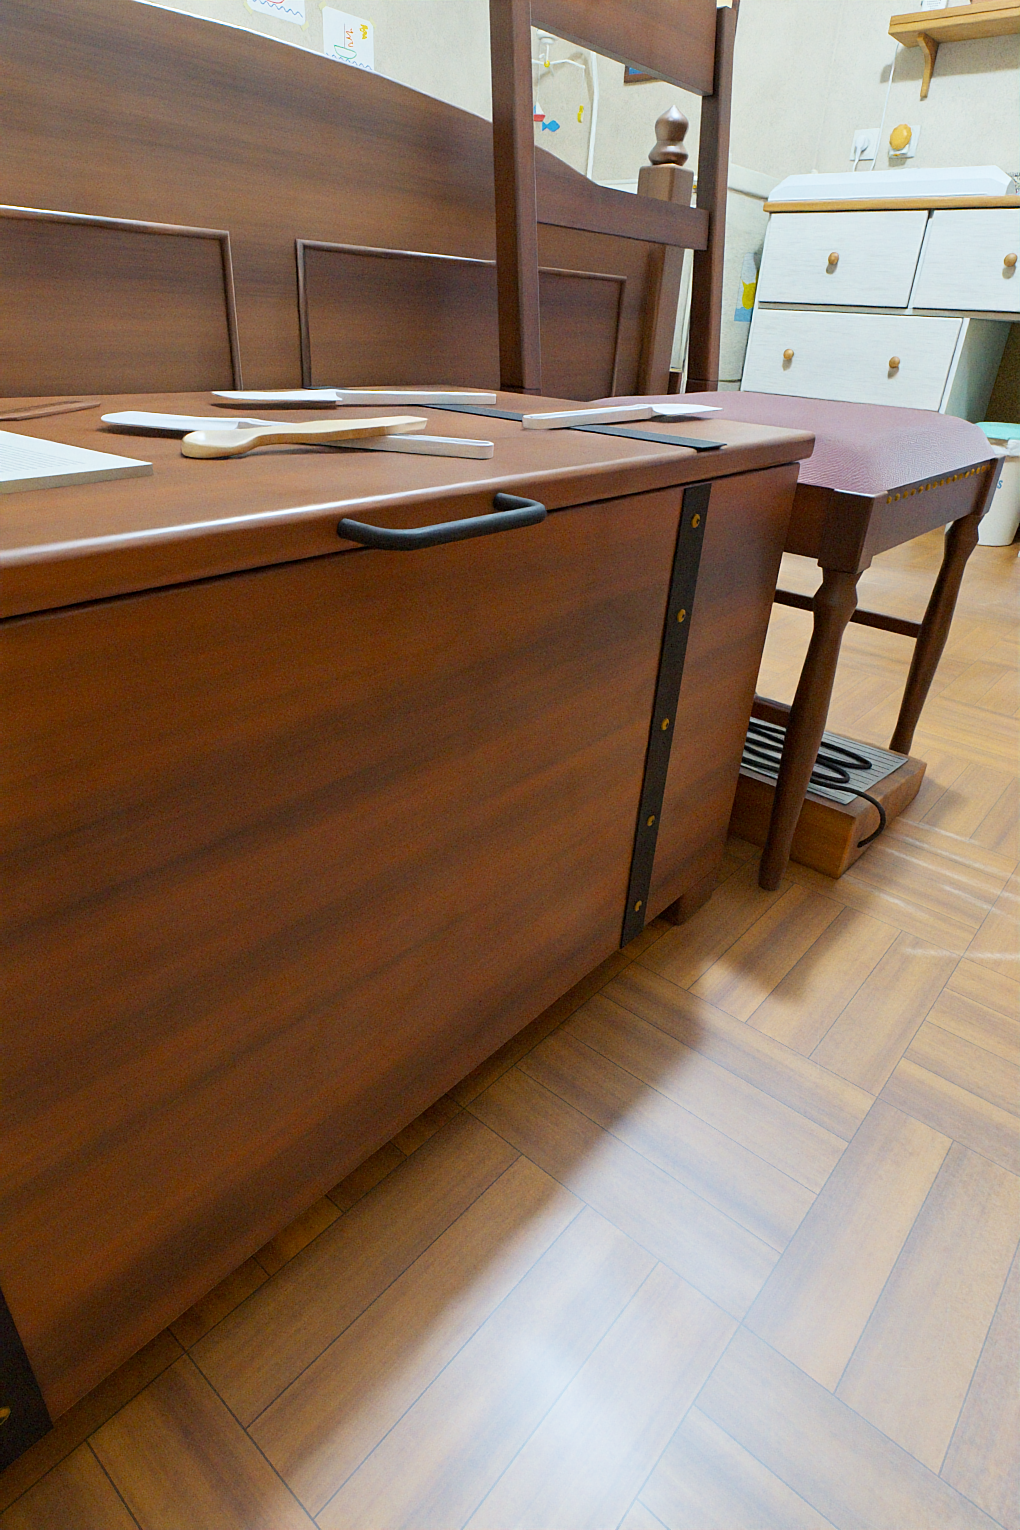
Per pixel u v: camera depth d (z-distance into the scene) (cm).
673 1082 70.6
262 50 71.8
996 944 88.8
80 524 30.6
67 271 66.5
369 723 43.1
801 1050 74.4
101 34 63.0
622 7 93.2
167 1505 44.3
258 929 42.1
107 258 68.3
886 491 76.2
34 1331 39.9
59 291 66.5
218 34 68.9
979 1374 51.9
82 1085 37.2
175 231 71.0
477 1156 63.5
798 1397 50.3
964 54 255.7
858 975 83.4
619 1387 50.3
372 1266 55.9
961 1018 78.9
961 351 239.9
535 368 94.4
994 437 242.8
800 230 254.2
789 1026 76.9
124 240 68.8
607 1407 49.3
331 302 84.7
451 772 49.6
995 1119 68.9
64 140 63.5
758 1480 46.6
